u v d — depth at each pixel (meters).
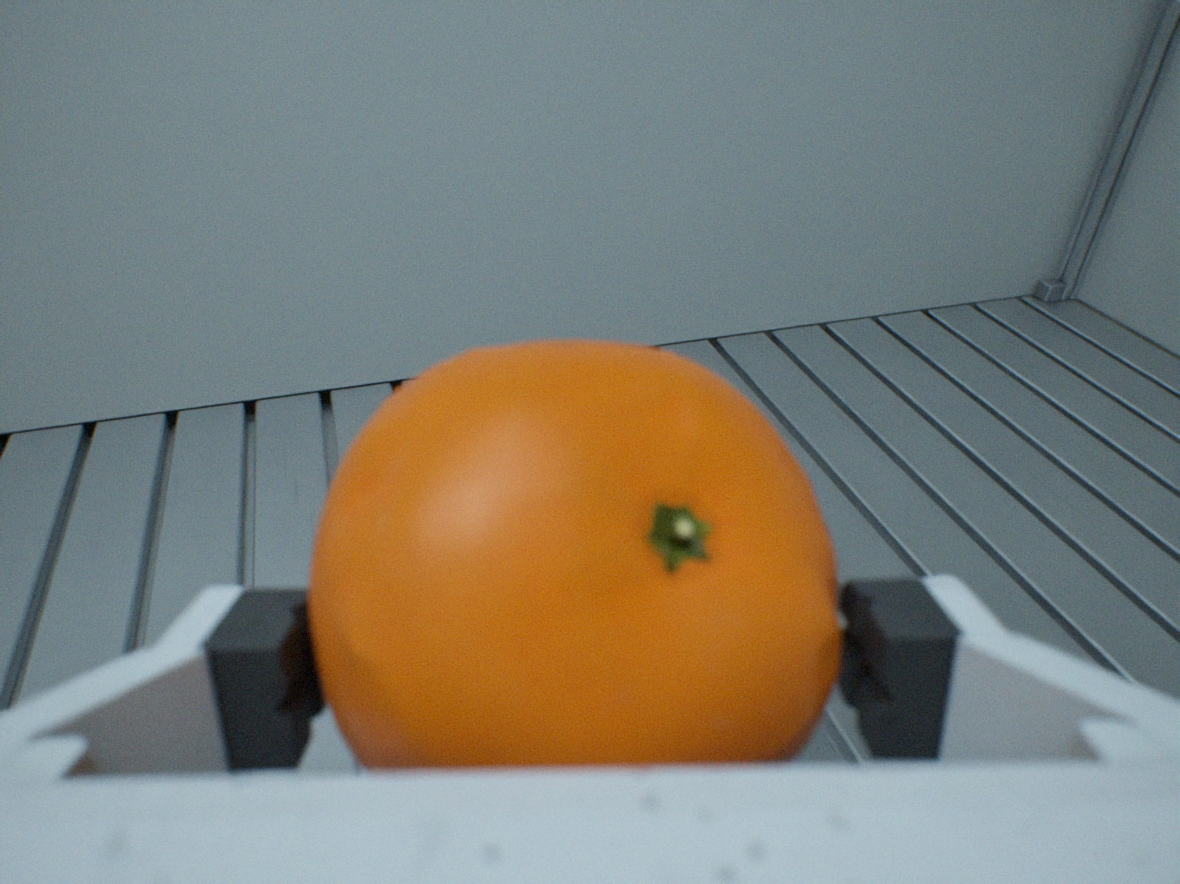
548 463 0.092
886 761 0.412
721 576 0.094
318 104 0.557
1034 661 0.091
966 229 0.785
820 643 0.097
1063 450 0.634
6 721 0.082
